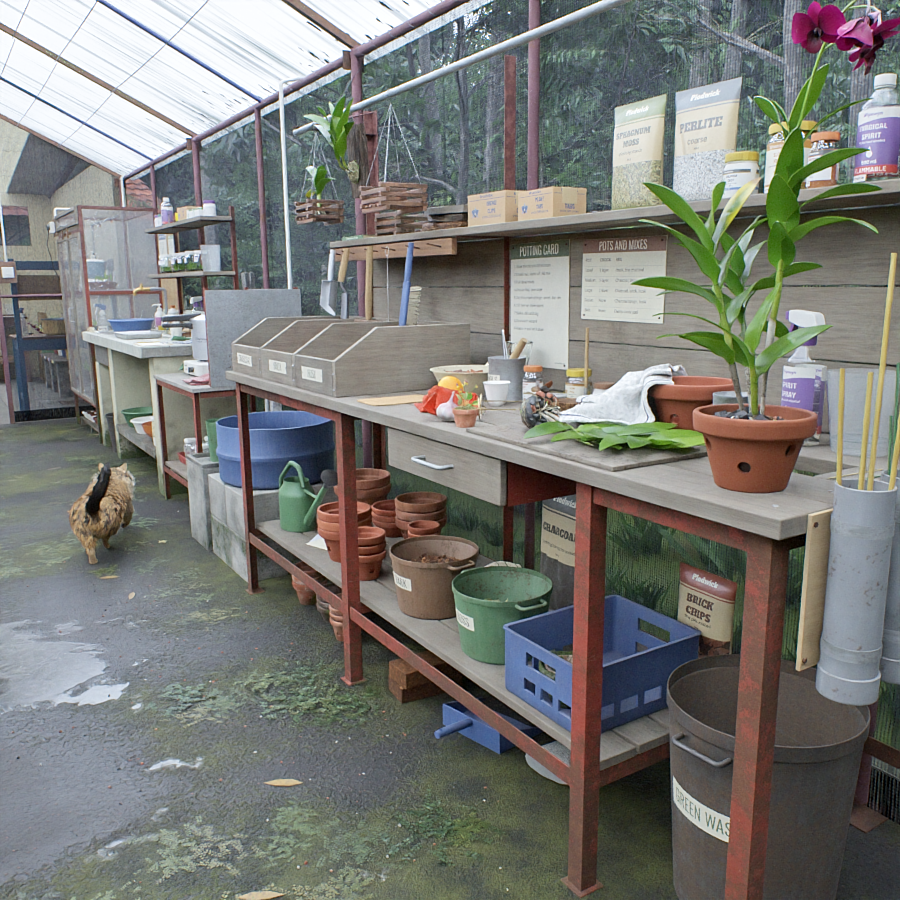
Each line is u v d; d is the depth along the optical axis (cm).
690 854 151.6
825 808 139.3
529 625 187.8
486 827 180.6
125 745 214.3
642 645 208.3
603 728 167.7
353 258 301.6
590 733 154.8
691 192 178.9
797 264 133.3
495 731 208.6
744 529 114.3
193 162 542.8
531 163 253.0
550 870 167.2
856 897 158.9
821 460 146.3
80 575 341.1
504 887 162.6
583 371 210.6
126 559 360.5
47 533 399.4
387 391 239.0
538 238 239.0
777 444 119.0
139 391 568.2
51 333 733.7
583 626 150.8
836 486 110.9
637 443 142.9
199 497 372.6
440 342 245.9
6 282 702.8
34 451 600.2
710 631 186.0
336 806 188.4
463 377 226.8
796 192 118.0
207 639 278.2
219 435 338.0
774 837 140.1
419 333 241.6
